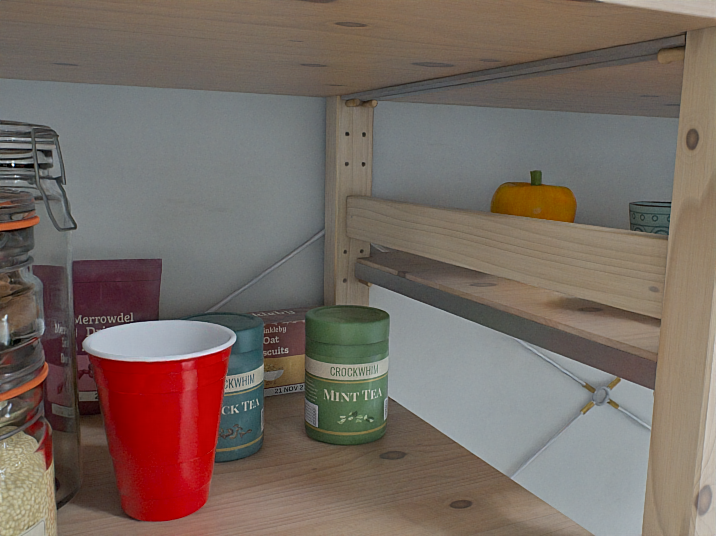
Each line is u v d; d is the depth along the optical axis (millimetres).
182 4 305
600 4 290
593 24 332
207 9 315
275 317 708
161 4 306
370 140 760
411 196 847
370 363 573
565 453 1022
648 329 463
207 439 454
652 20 320
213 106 730
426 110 838
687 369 356
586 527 1064
